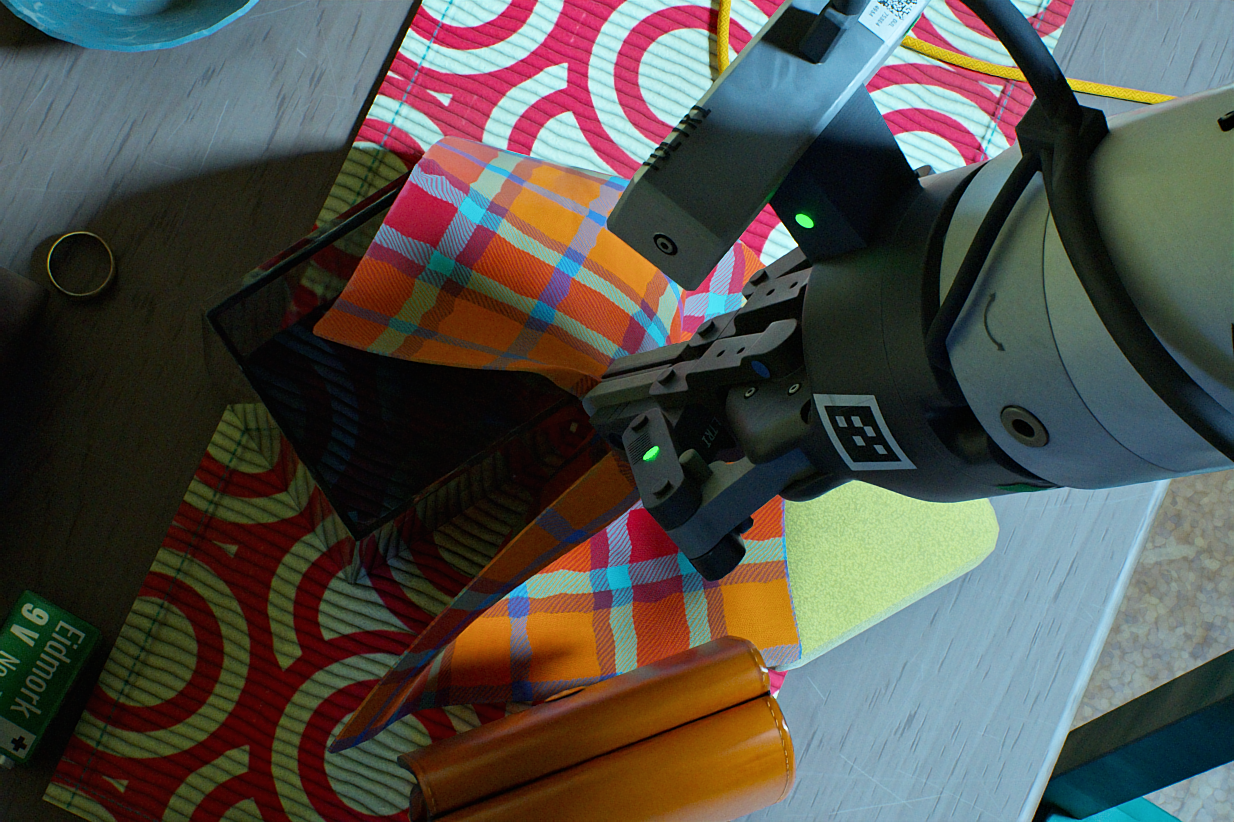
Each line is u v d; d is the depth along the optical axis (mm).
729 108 750
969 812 1018
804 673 1022
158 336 1022
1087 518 1040
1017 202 720
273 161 1037
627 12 1055
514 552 911
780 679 1018
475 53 1047
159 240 1028
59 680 980
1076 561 1037
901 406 755
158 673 999
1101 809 1654
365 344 903
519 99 1046
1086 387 704
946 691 1025
